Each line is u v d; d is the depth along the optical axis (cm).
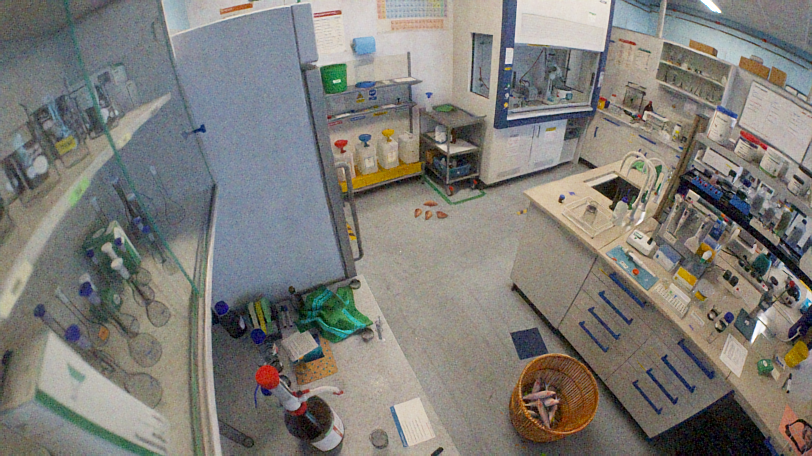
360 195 350.7
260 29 66.1
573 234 154.2
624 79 330.6
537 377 164.3
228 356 104.7
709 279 117.1
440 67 311.3
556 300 187.9
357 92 291.1
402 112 326.9
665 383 113.6
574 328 176.9
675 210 126.9
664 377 114.2
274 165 93.0
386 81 280.3
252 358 104.6
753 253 115.2
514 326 211.3
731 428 102.2
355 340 111.2
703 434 120.7
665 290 113.3
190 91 67.1
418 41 282.3
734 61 264.9
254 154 87.7
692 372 97.6
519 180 365.1
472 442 152.0
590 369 177.7
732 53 261.7
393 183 367.5
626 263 131.7
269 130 85.4
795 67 164.8
